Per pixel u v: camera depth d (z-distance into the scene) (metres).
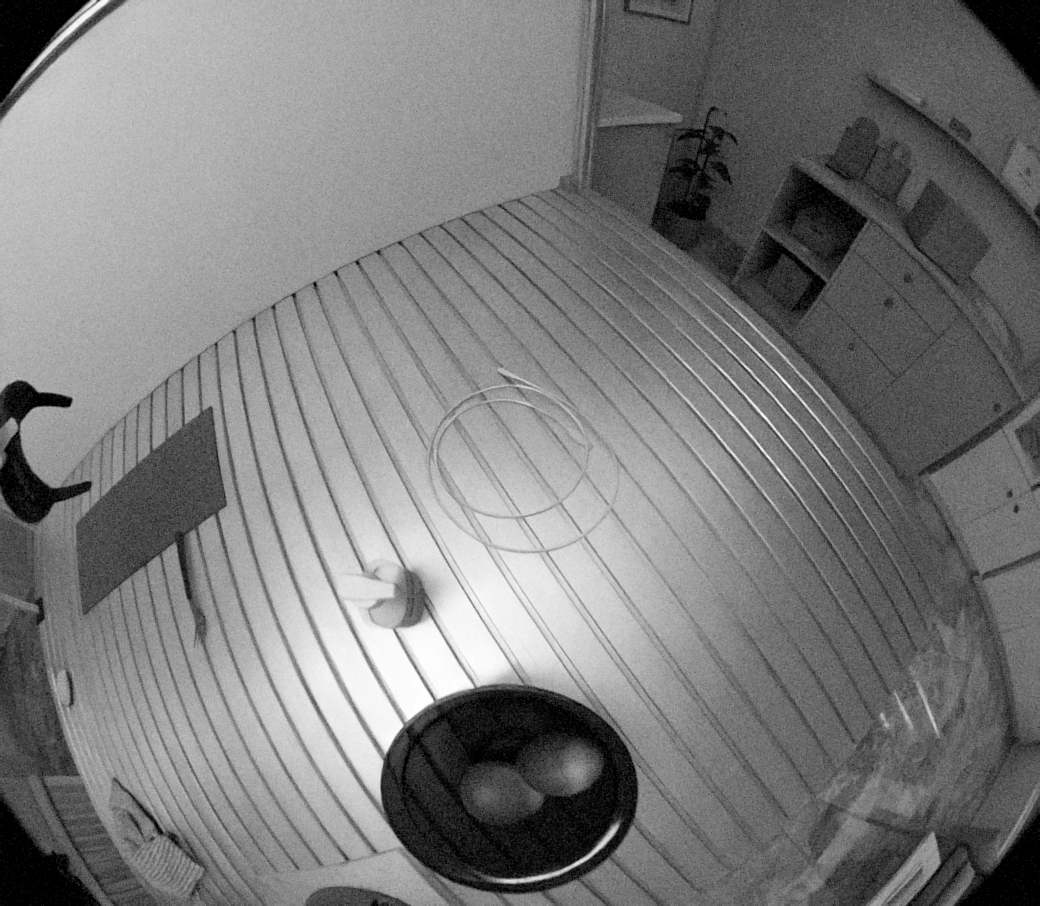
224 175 0.408
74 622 0.363
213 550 0.463
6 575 0.696
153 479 0.507
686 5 0.877
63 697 0.258
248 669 0.392
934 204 0.609
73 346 0.374
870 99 0.712
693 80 1.369
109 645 0.364
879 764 0.760
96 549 0.437
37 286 0.232
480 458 0.543
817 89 0.908
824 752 0.333
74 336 0.365
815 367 1.533
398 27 0.351
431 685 0.412
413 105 0.508
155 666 0.368
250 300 0.639
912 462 1.153
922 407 1.018
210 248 0.494
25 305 0.224
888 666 0.369
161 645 0.387
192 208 0.410
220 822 0.266
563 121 0.688
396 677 0.405
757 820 0.296
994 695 0.683
